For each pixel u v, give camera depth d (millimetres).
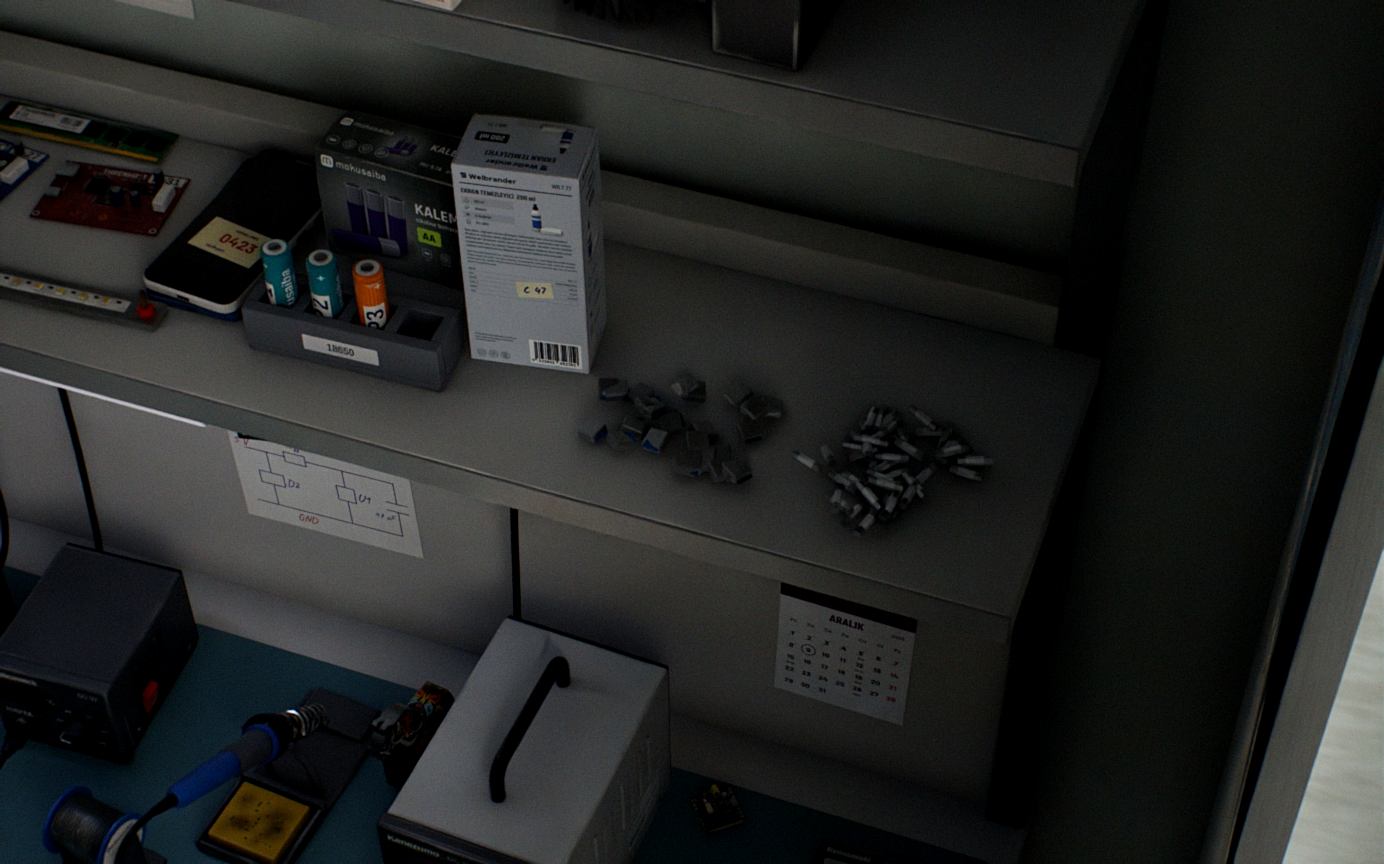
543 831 1540
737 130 1411
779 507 1275
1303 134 1264
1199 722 1638
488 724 1605
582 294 1307
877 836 1714
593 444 1312
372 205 1386
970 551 1250
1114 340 1418
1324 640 503
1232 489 1469
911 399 1336
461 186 1266
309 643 1856
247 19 1498
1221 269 1350
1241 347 1385
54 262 1430
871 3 1066
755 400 1315
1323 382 1381
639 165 1461
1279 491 1455
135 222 1454
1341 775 411
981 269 1372
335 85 1511
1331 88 1238
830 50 1040
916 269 1372
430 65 1467
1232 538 1499
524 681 1632
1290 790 480
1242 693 1600
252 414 1334
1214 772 1671
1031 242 1388
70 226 1455
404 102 1499
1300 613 735
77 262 1430
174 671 1808
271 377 1354
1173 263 1360
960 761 1710
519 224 1278
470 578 1776
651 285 1410
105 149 1507
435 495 1718
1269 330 1368
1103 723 1678
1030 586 1526
